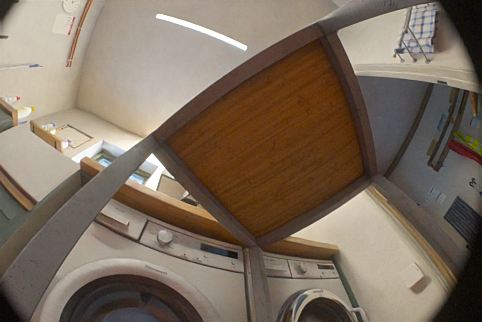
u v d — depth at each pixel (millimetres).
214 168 447
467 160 737
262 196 489
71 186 440
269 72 343
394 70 720
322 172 456
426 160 1561
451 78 284
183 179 419
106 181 195
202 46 1656
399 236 443
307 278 557
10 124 371
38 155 411
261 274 429
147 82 1815
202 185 459
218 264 488
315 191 486
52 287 158
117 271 288
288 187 476
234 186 472
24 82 793
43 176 372
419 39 369
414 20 372
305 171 453
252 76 348
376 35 849
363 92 1815
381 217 584
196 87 1866
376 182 399
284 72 342
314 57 322
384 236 521
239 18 1506
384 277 409
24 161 343
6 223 184
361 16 147
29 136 431
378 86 1749
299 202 503
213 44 1648
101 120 1948
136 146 296
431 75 423
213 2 1411
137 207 563
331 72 334
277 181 466
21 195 273
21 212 247
